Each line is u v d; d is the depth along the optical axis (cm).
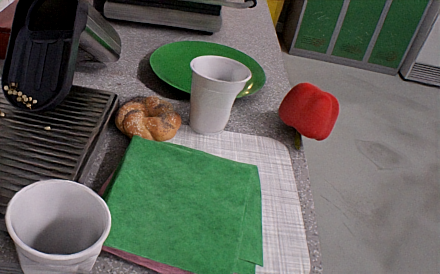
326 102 45.7
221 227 35.9
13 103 50.0
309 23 249.6
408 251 126.9
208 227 35.9
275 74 65.7
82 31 51.1
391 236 133.6
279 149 48.6
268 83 63.0
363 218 142.6
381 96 224.3
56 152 44.2
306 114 46.6
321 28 248.5
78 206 31.8
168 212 37.6
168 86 61.5
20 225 30.0
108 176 44.9
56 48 50.4
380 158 173.9
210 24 75.1
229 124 53.4
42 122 49.2
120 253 35.2
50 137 49.9
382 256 126.1
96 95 54.1
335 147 182.0
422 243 129.4
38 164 42.5
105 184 42.3
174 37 77.1
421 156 174.2
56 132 50.8
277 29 302.3
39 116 50.2
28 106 48.9
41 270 29.5
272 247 35.9
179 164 43.4
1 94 58.1
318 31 250.5
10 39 51.9
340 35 246.3
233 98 46.2
